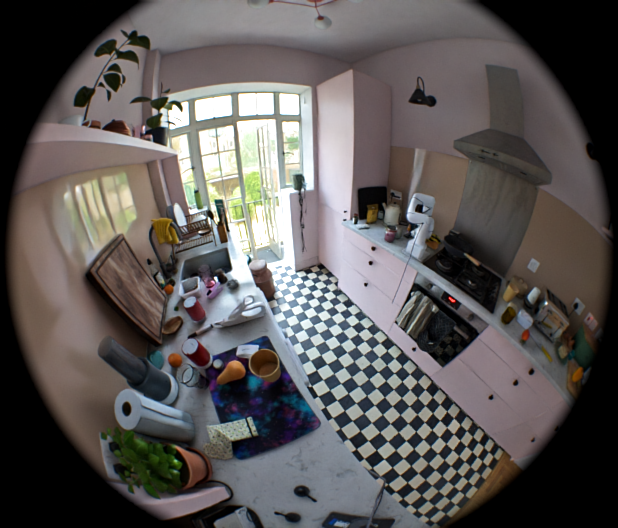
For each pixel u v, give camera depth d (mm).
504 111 327
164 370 441
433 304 901
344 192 1591
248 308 679
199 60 659
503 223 731
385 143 1400
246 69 929
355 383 1144
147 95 549
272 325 691
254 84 1091
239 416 362
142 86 465
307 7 331
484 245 925
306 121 1611
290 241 2258
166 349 525
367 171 1469
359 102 1064
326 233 2127
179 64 584
